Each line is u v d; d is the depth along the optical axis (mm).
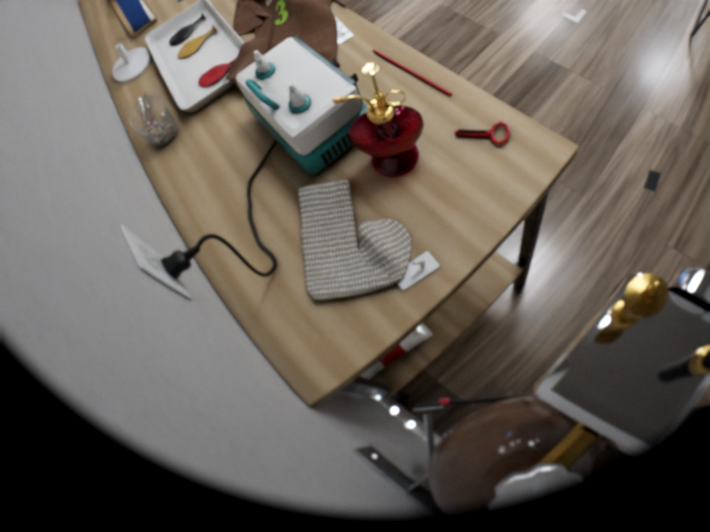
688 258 1078
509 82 1833
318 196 697
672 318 234
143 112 925
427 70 890
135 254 395
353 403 641
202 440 182
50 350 137
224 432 217
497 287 956
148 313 309
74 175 397
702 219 1163
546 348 1003
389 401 875
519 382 936
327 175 744
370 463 355
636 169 1396
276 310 560
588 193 1380
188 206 724
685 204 1230
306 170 727
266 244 653
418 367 824
